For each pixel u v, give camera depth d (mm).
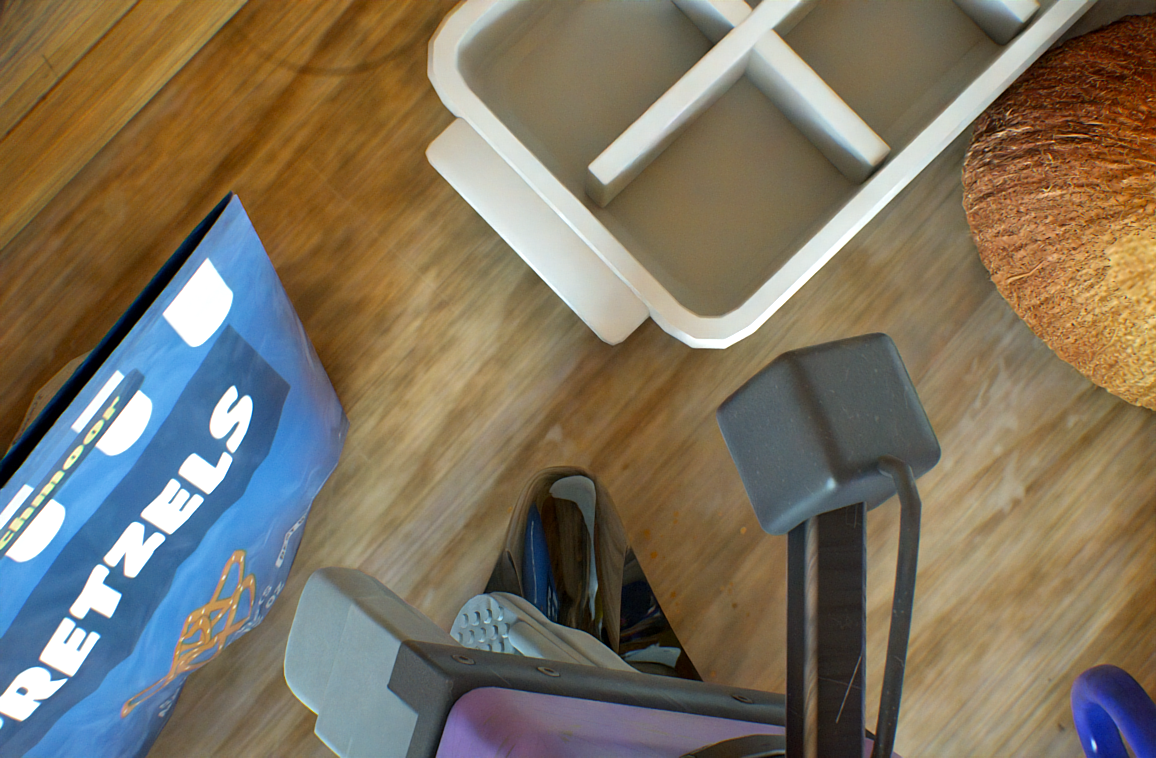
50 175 1342
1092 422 797
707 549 789
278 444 684
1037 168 749
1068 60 769
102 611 657
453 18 770
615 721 451
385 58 808
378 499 789
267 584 747
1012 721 784
